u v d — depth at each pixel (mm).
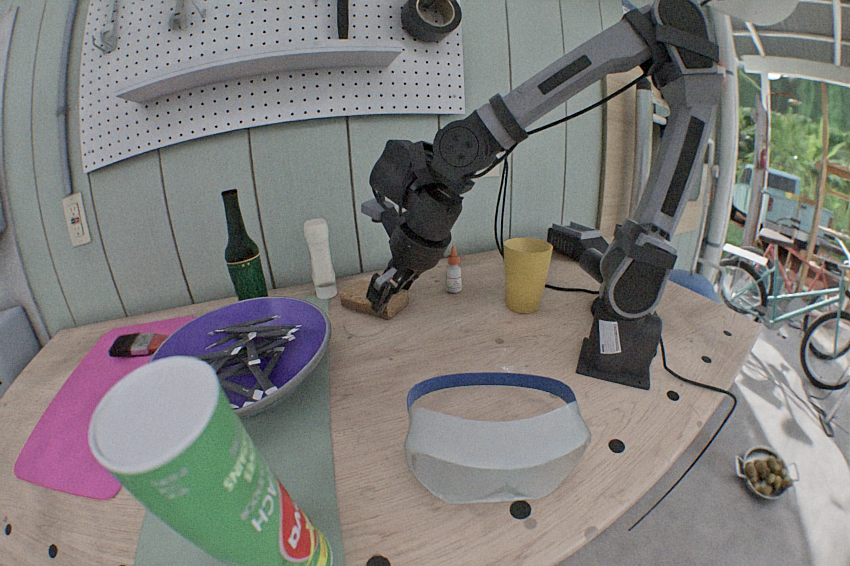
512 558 148
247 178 513
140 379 91
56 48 181
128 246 439
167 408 80
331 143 555
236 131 473
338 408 303
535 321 454
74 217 349
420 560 153
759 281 1238
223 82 411
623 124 812
